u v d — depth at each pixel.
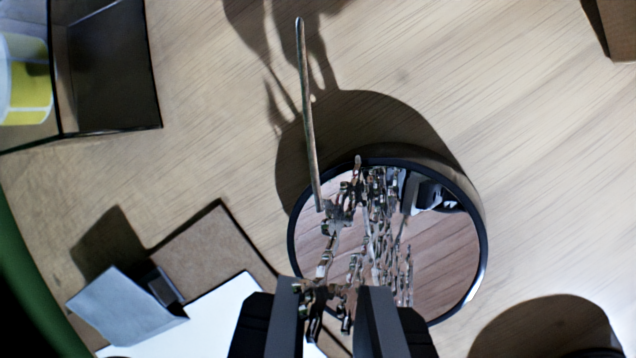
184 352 0.176
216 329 0.176
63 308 0.193
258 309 0.072
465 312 0.172
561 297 0.168
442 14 0.184
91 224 0.194
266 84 0.189
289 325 0.064
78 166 0.197
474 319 0.171
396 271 0.148
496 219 0.175
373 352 0.060
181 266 0.182
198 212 0.187
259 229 0.184
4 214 0.199
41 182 0.200
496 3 0.183
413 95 0.183
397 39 0.185
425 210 0.149
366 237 0.126
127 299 0.162
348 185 0.110
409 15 0.185
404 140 0.181
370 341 0.064
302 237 0.152
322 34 0.188
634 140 0.172
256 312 0.070
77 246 0.194
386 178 0.151
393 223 0.150
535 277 0.170
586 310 0.166
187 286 0.181
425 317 0.145
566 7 0.180
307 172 0.184
